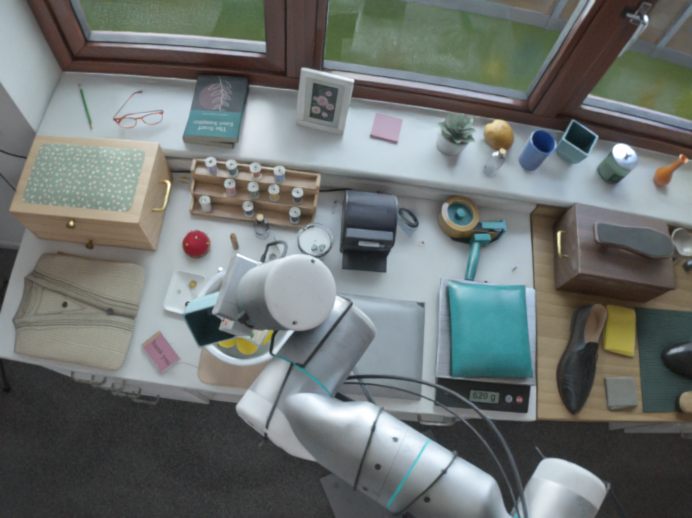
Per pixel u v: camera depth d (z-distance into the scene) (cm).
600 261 124.2
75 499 182.1
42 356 113.6
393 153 133.7
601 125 138.7
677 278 141.2
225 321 86.6
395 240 136.4
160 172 124.6
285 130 133.2
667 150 142.5
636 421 124.6
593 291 133.2
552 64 120.1
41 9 111.0
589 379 122.2
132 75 135.5
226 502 188.8
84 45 125.9
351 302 69.4
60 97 131.2
